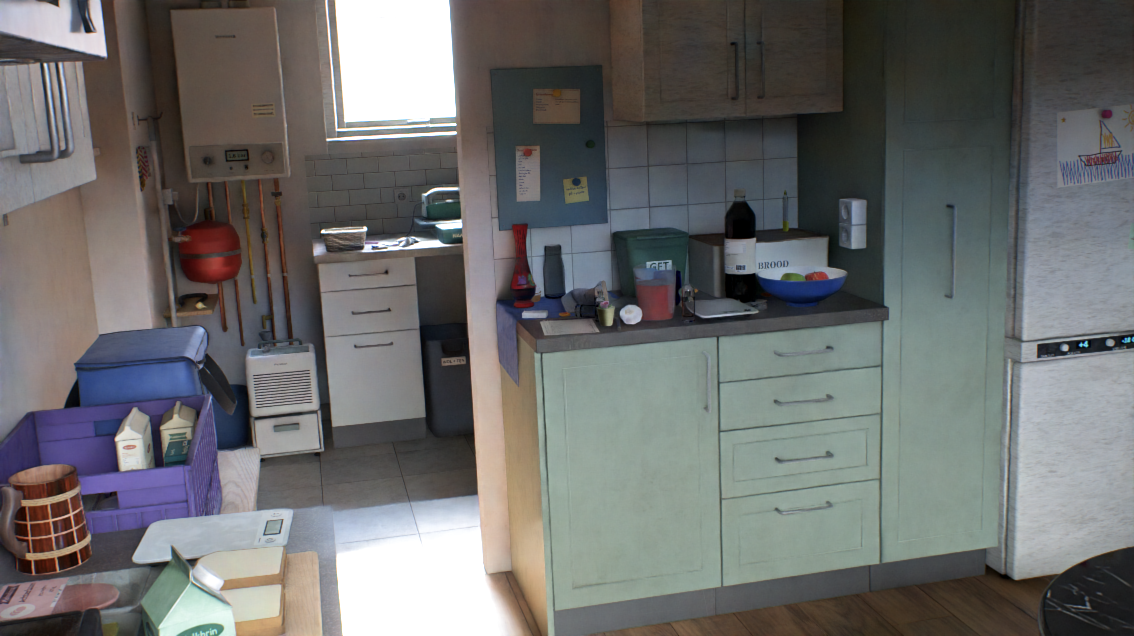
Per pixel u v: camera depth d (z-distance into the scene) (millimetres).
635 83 3288
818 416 3257
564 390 3064
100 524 1857
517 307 3418
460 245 5013
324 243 5273
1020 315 3283
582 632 3279
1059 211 3231
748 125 3652
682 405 3154
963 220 3250
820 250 3490
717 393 3172
